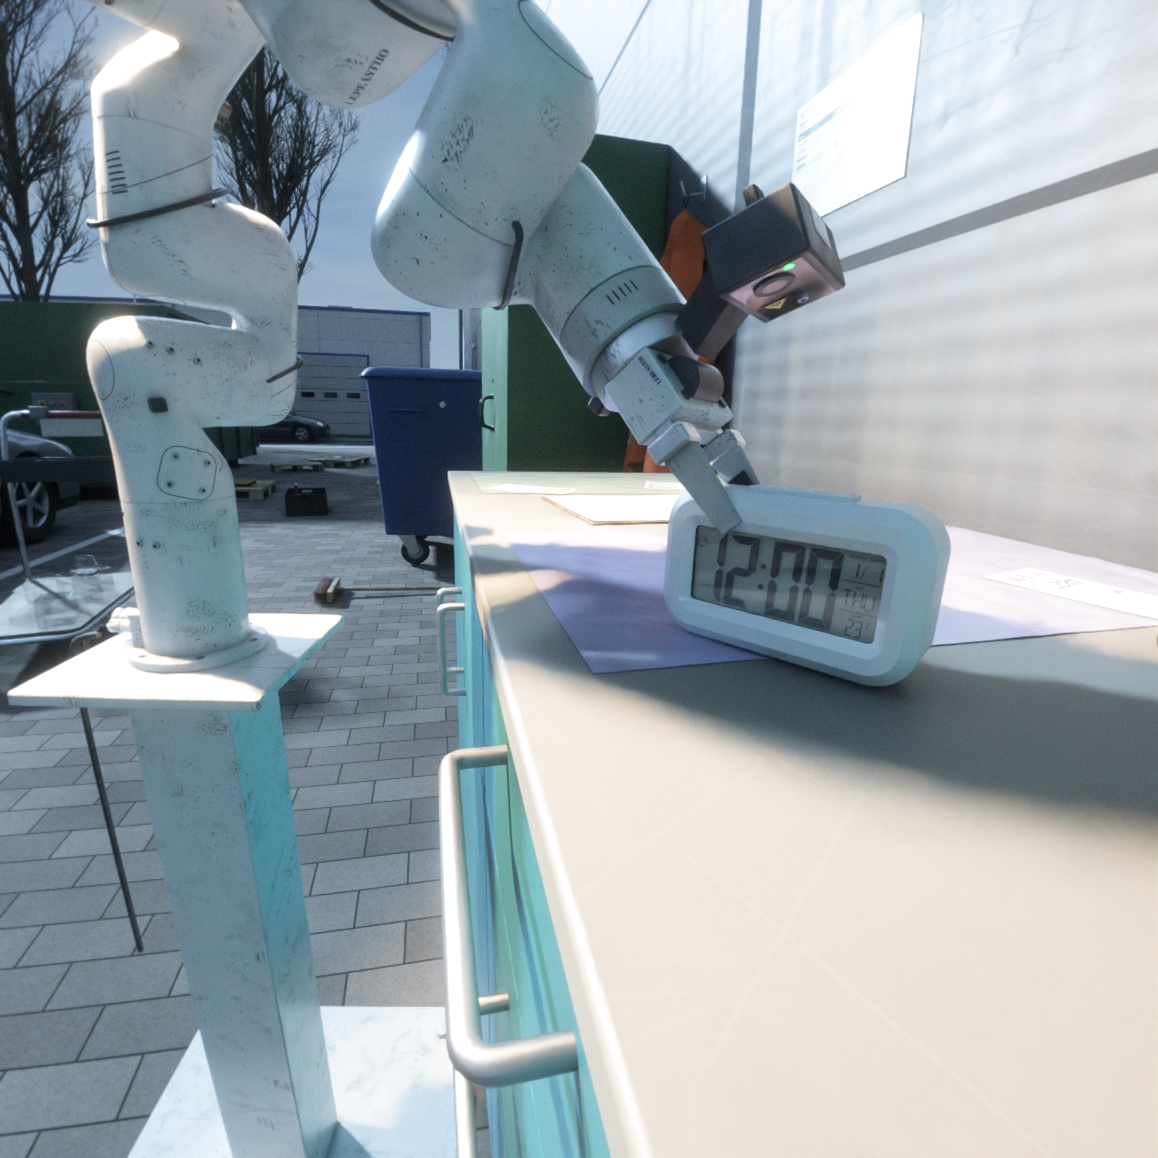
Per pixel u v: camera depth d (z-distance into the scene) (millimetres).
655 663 288
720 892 148
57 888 1233
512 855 343
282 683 531
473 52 236
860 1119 97
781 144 1086
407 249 292
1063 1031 112
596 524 661
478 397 3786
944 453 763
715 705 249
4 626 2207
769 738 223
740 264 264
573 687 261
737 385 1289
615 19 2003
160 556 510
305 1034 720
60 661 2365
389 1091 876
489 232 285
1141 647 330
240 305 533
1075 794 190
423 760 1795
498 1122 565
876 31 833
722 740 221
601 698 252
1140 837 169
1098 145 554
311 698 2155
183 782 565
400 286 308
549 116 247
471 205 273
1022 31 618
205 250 475
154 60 418
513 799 328
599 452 1767
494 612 358
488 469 2297
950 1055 108
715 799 186
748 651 307
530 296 345
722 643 317
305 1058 718
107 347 457
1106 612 393
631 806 181
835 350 967
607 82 2121
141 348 462
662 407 298
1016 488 665
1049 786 195
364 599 3326
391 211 288
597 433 1751
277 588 3474
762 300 289
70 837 1389
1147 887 149
